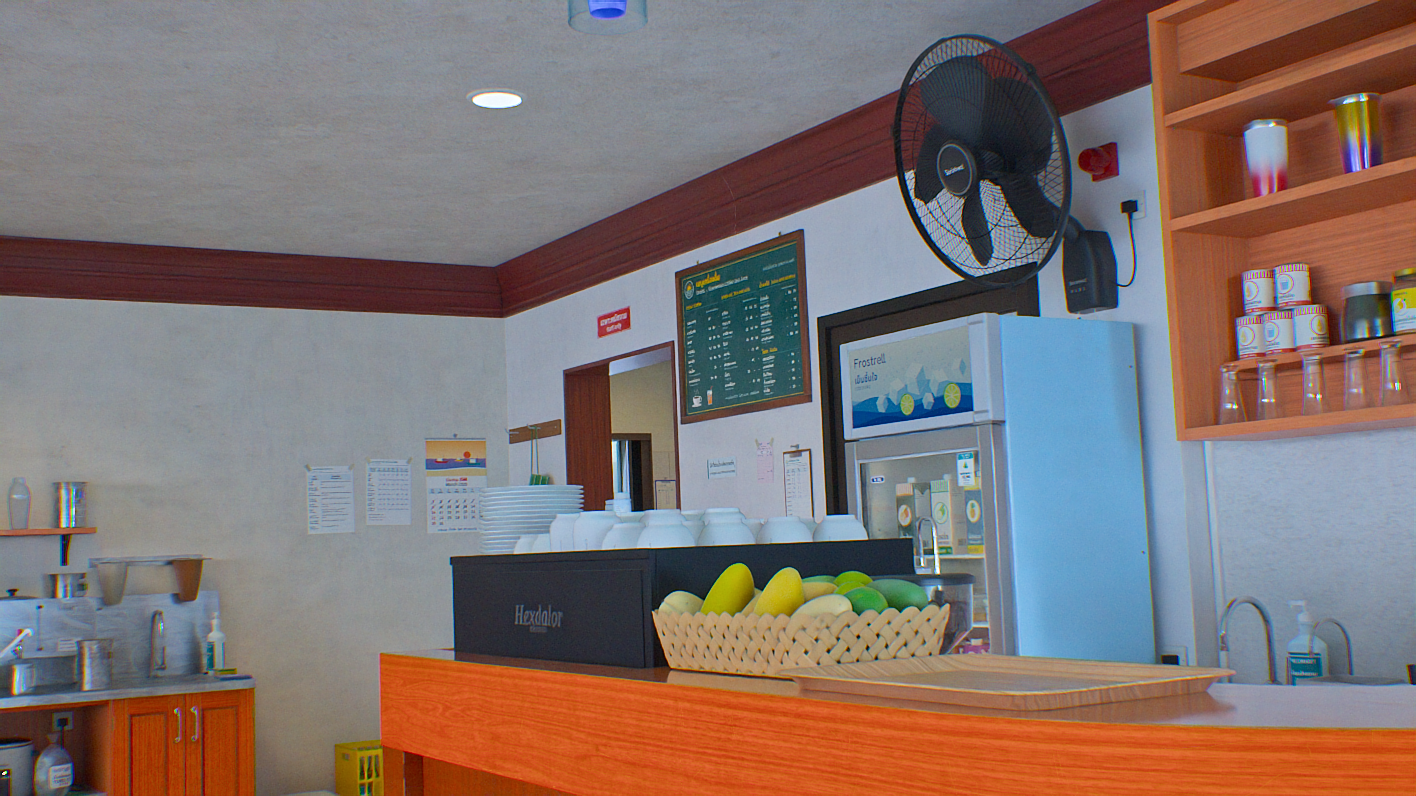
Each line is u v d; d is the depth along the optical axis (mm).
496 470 7328
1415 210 3420
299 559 6801
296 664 6746
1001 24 4169
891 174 4858
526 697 2269
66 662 6265
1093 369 3868
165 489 6540
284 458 6814
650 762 1950
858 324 5051
